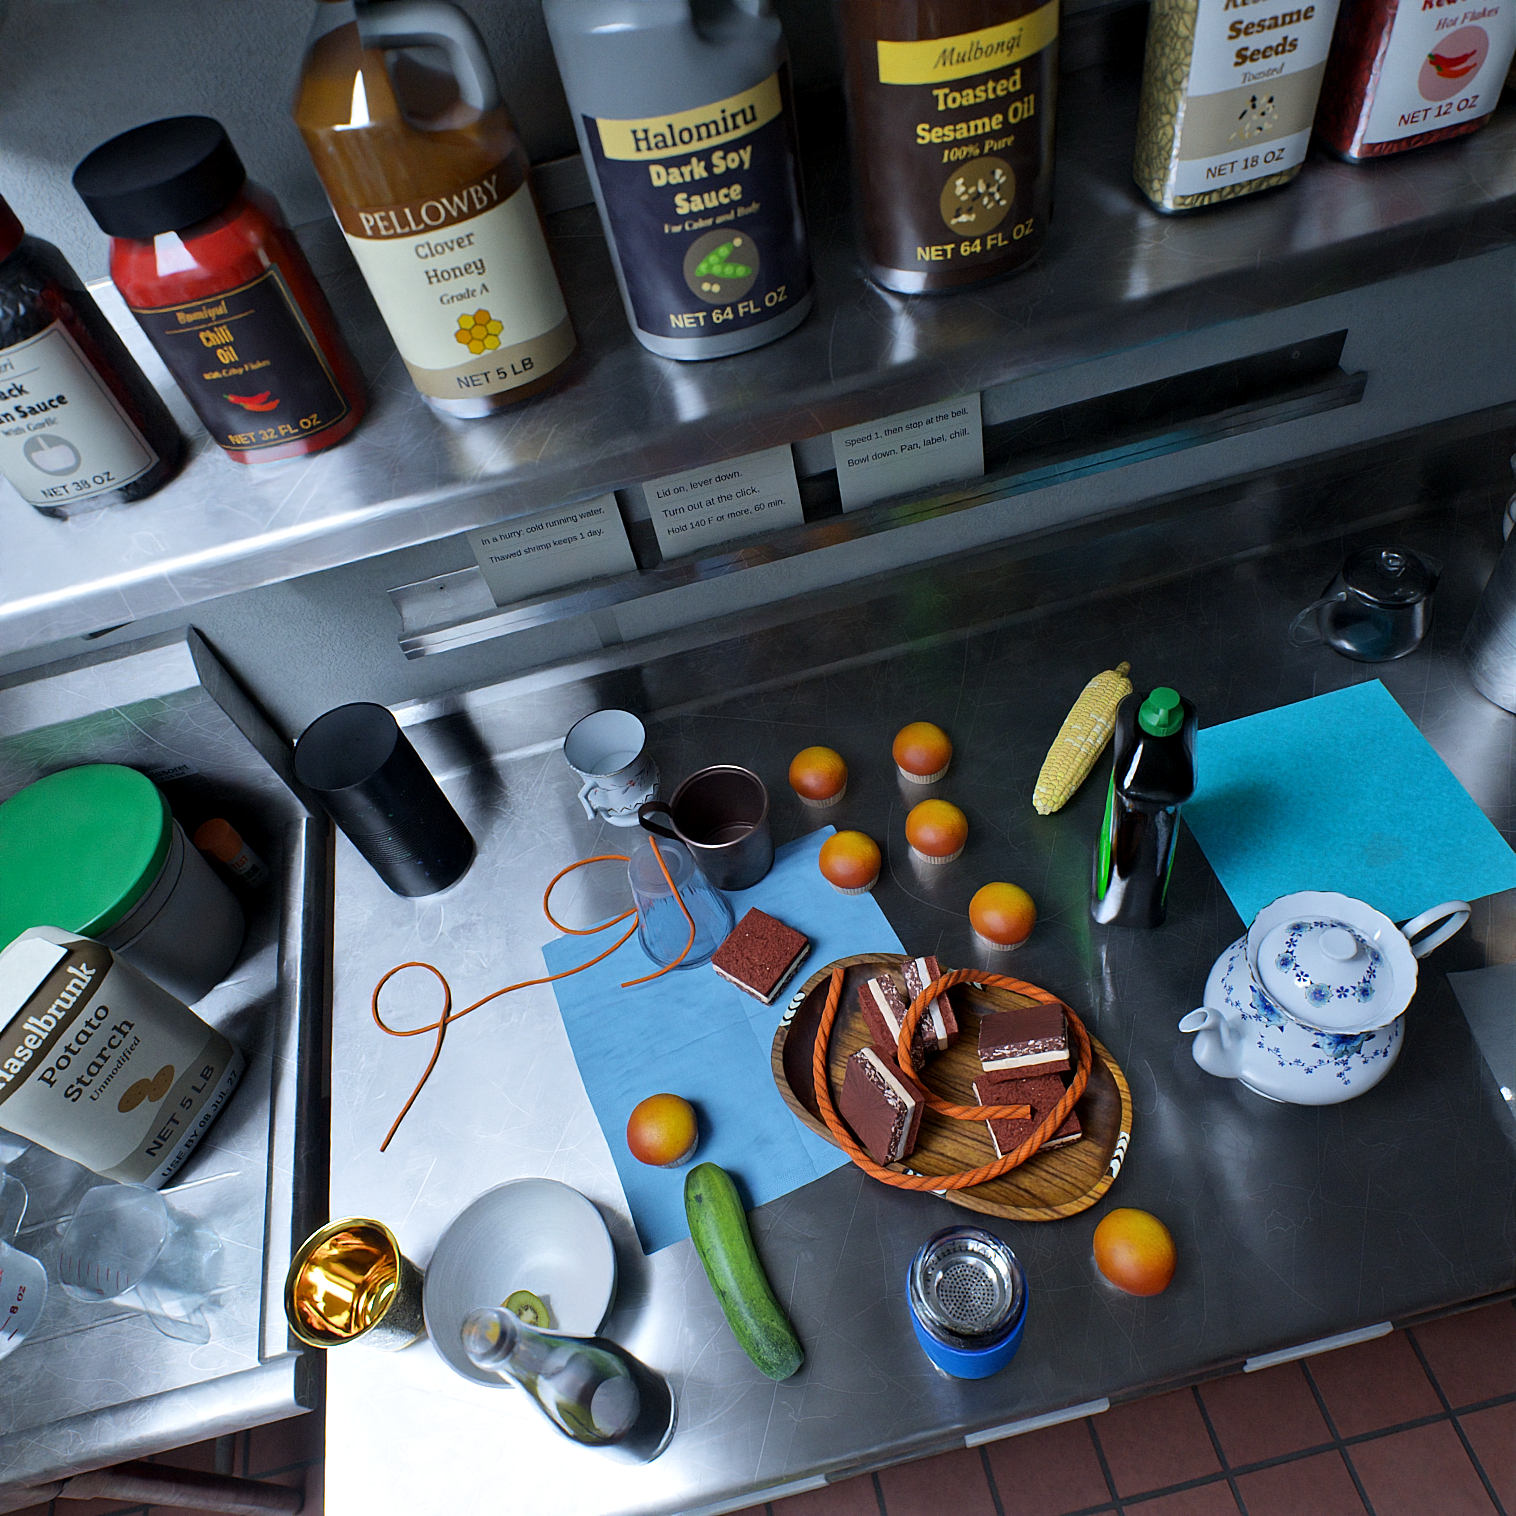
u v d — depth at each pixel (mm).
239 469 707
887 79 599
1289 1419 1530
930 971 936
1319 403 1084
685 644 1191
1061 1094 905
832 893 1094
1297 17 619
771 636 1202
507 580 1071
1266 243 673
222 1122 1059
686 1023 1037
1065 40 814
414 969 1120
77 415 649
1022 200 653
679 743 1234
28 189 764
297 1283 853
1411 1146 881
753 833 1038
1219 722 1138
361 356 761
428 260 611
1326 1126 899
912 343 671
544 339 670
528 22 749
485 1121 1015
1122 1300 851
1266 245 671
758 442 679
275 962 1154
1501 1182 856
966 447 1064
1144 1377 822
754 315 671
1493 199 663
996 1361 769
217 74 736
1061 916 1042
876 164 642
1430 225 662
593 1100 1008
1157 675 1184
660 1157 933
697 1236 890
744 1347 849
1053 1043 888
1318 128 721
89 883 1008
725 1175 919
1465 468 1225
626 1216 946
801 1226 919
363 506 665
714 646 1196
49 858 1033
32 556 688
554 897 1143
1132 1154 910
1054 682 1200
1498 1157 866
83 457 667
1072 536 1190
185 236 602
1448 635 1154
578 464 665
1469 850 1014
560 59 586
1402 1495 1463
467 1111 1024
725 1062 1008
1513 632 1034
